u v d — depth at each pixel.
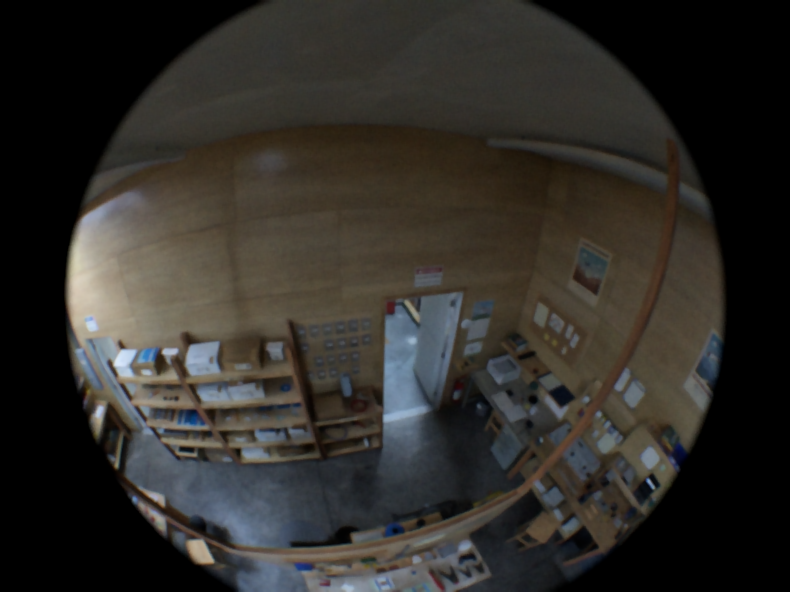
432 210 2.419
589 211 2.159
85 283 1.268
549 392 2.672
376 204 2.238
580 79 0.319
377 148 1.990
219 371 2.059
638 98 0.223
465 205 2.489
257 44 0.271
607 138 0.711
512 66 0.407
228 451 2.534
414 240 2.516
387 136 1.958
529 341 3.397
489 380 3.556
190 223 1.733
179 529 1.273
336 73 0.587
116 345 1.792
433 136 2.059
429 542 1.289
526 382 3.481
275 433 2.656
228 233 1.921
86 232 1.067
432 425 3.739
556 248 2.745
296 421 2.597
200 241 1.847
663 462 1.057
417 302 6.085
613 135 0.623
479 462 3.135
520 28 0.207
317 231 2.193
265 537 1.881
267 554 0.753
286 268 2.257
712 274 0.776
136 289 1.717
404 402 4.127
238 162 1.666
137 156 0.605
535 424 2.828
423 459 3.219
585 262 2.353
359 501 2.612
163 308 1.945
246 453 2.694
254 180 1.795
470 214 2.555
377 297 2.691
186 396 2.124
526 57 0.328
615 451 1.813
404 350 5.252
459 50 0.384
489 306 3.241
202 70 0.280
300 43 0.327
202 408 2.115
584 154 1.038
